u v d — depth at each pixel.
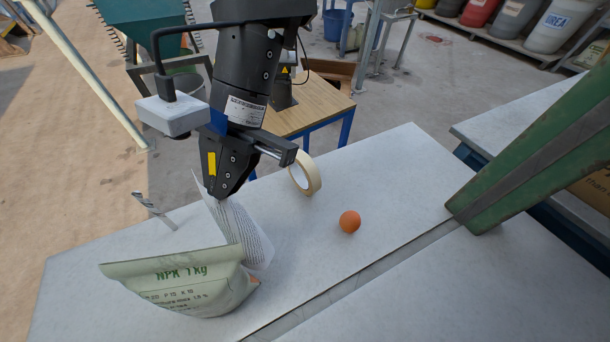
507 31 2.794
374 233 0.462
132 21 1.243
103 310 0.371
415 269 0.417
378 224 0.475
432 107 2.086
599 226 0.434
